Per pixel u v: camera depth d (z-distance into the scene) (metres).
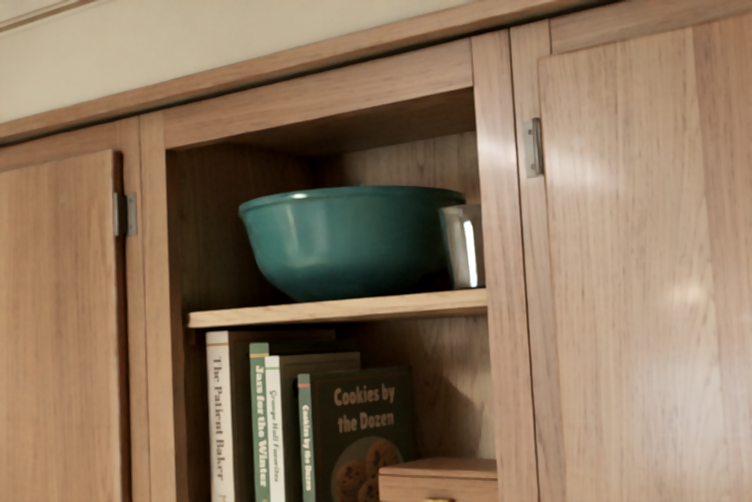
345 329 1.354
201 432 1.171
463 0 0.904
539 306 0.877
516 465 0.882
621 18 0.849
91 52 1.172
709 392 0.779
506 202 0.899
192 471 1.153
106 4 1.162
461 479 0.972
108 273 1.151
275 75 1.044
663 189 0.806
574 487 0.835
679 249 0.797
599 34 0.859
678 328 0.794
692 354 0.787
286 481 1.084
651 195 0.811
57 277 1.199
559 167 0.856
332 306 1.028
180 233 1.173
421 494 0.998
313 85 1.024
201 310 1.189
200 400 1.174
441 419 1.267
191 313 1.134
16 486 1.221
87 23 1.178
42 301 1.211
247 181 1.278
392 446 1.189
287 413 1.096
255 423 1.116
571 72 0.854
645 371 0.807
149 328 1.134
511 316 0.891
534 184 0.885
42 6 1.223
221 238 1.229
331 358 1.170
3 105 1.256
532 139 0.887
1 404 1.244
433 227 1.100
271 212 1.091
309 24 0.999
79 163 1.187
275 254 1.103
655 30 0.833
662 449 0.797
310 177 1.386
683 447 0.788
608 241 0.829
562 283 0.849
